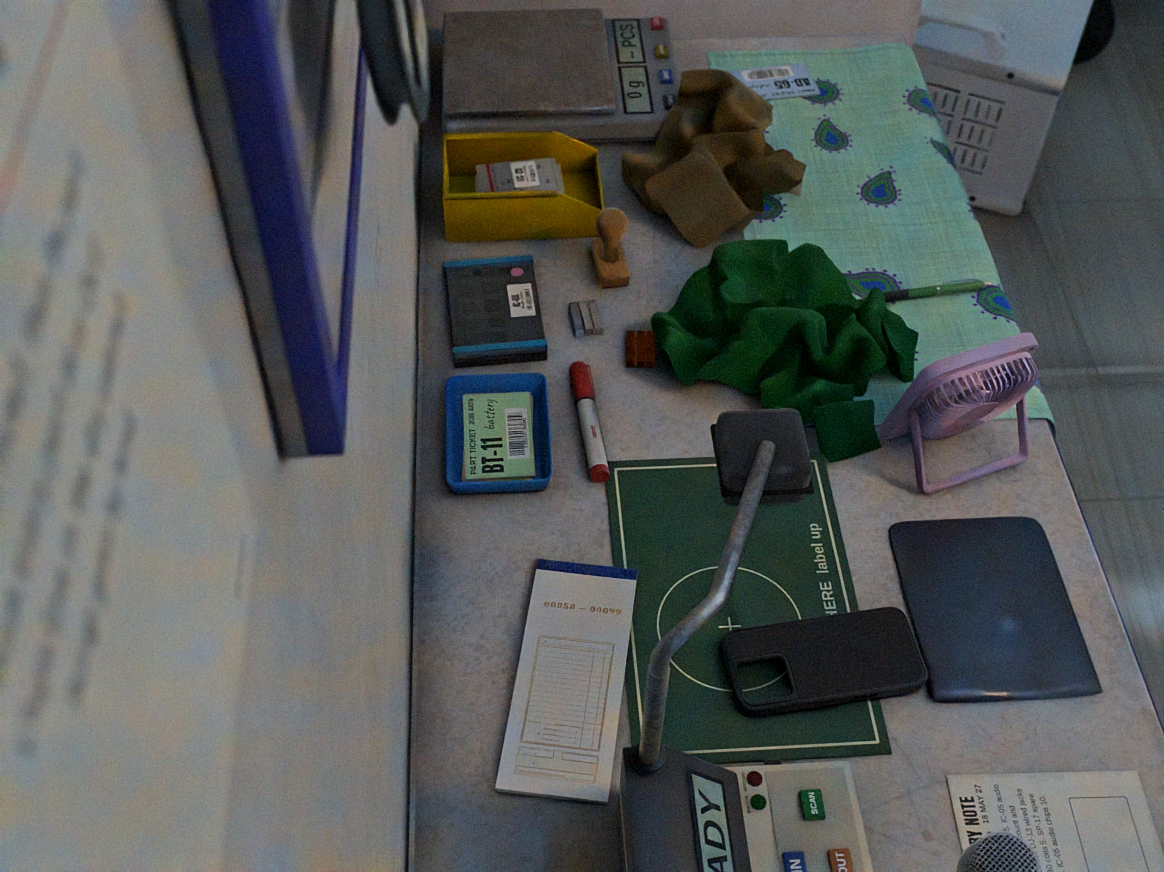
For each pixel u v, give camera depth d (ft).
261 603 1.537
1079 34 8.108
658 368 4.233
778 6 5.531
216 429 1.328
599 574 3.700
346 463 2.371
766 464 2.922
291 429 1.670
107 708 0.944
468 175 4.794
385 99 1.583
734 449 2.981
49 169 0.868
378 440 2.954
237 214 1.400
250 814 1.428
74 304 0.907
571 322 4.356
